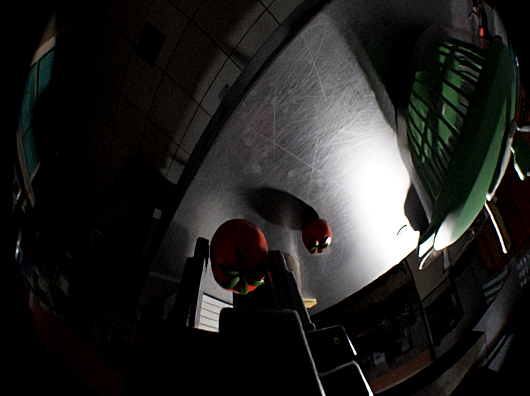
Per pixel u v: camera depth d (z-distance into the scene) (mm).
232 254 125
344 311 1832
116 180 960
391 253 480
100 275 595
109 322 1665
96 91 675
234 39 805
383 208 324
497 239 857
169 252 336
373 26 134
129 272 880
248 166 233
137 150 1079
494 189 62
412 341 2152
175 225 286
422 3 95
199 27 721
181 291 85
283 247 354
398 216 354
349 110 198
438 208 109
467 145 63
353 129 214
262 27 784
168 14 616
